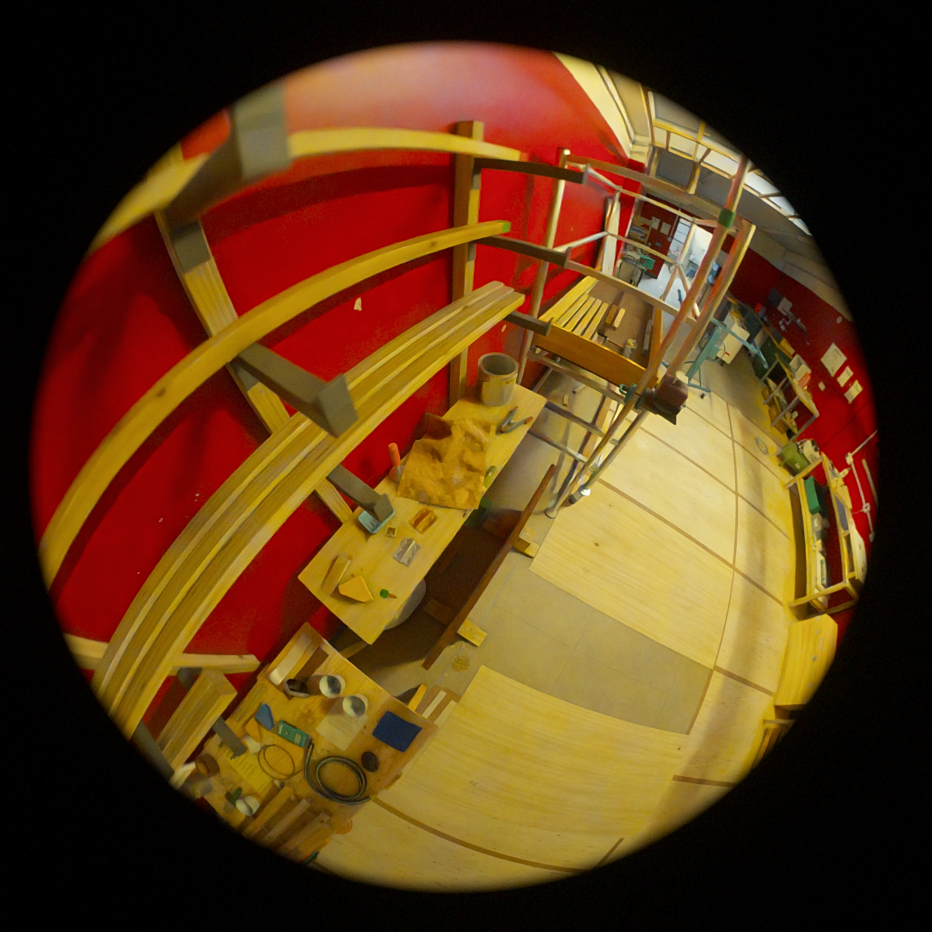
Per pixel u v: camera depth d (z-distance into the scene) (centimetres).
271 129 5.1
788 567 154.3
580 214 125.8
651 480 210.3
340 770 55.2
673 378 82.1
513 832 72.6
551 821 75.3
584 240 125.5
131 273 13.8
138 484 26.8
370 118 22.7
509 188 63.5
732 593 151.3
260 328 28.2
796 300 241.5
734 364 359.2
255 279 30.5
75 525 12.5
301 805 40.8
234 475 38.4
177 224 12.1
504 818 80.0
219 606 52.5
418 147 24.8
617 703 120.5
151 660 20.1
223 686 36.5
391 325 63.8
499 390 104.4
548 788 91.4
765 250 284.6
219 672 39.5
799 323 226.2
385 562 77.9
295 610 88.5
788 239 170.6
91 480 14.3
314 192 27.9
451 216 55.3
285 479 38.5
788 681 83.7
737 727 85.1
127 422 17.7
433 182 43.5
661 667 129.8
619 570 169.7
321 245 36.1
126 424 17.5
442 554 176.3
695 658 128.4
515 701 126.7
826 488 152.1
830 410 156.5
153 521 31.0
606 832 61.3
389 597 72.6
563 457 219.8
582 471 143.6
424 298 67.9
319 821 37.9
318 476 40.6
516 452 220.7
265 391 39.8
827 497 149.3
